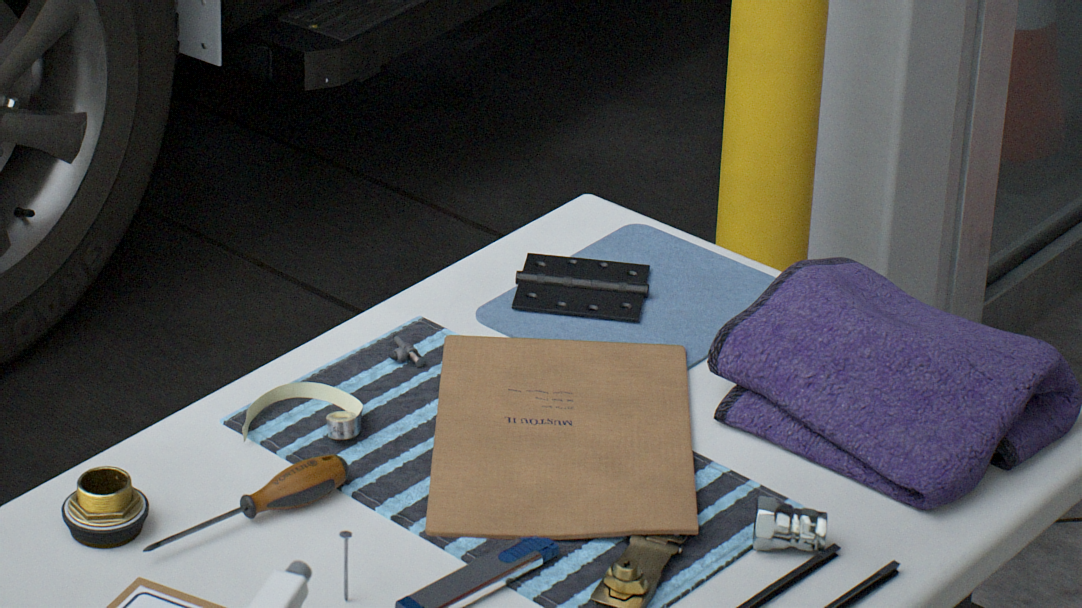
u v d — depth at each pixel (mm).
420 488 2026
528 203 4077
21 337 3549
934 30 3164
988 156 3458
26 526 1980
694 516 1966
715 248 2405
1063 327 3736
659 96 4452
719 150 4260
